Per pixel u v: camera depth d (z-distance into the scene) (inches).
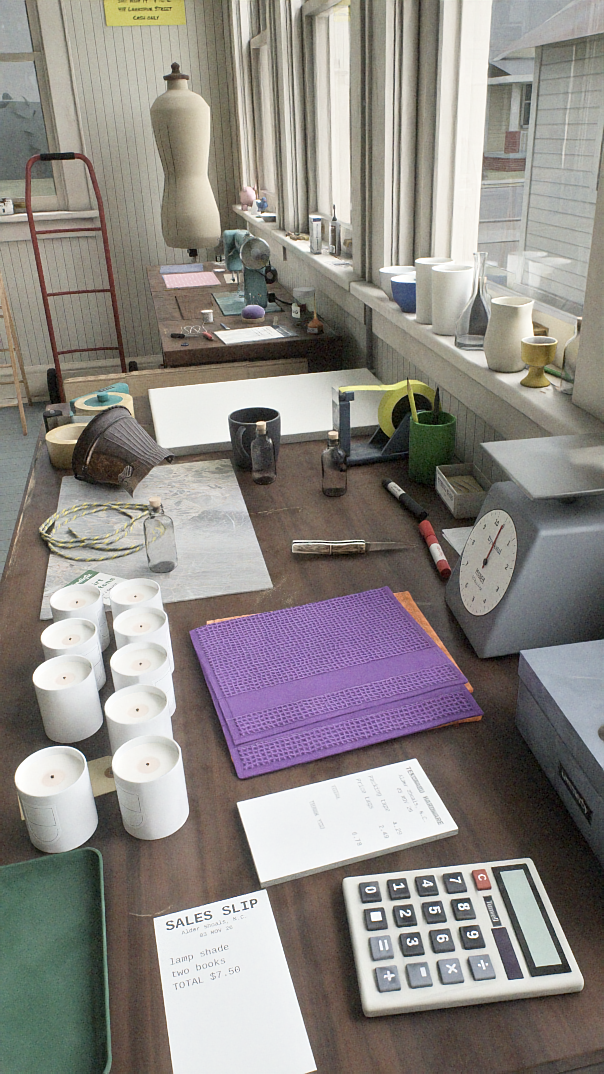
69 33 141.79
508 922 22.62
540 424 41.95
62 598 35.88
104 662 35.29
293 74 102.24
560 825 26.33
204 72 148.66
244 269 97.93
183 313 100.42
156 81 147.75
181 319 97.33
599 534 32.06
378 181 69.47
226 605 39.13
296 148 106.15
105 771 29.27
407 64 63.64
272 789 28.21
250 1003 21.36
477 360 50.14
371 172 71.10
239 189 152.98
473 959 21.54
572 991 21.12
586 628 34.16
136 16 142.44
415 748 29.78
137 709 28.66
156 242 160.13
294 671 33.38
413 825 26.19
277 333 85.33
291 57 101.70
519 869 24.12
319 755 29.41
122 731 27.79
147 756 26.70
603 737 25.05
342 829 26.15
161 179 155.22
